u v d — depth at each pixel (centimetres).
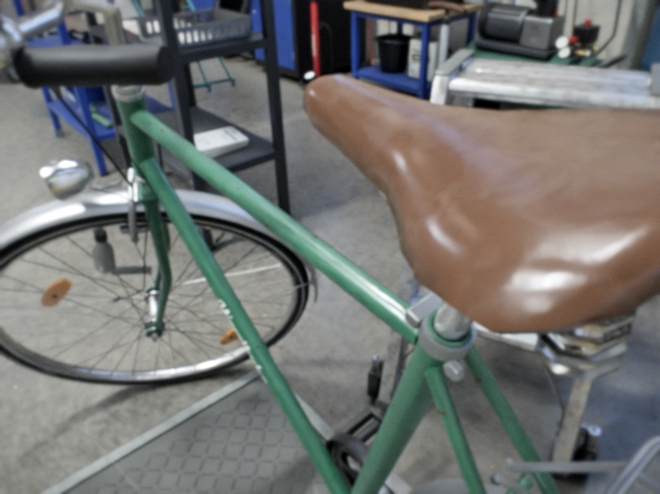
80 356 151.5
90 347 154.4
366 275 45.8
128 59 39.8
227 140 197.0
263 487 115.6
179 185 242.6
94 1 62.3
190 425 130.1
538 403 131.8
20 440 128.0
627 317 19.1
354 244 195.7
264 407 134.0
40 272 187.7
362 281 45.2
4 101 361.5
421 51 287.6
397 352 122.0
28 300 174.3
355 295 45.4
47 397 139.1
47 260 194.0
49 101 289.5
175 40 155.4
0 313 169.1
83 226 88.8
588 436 110.2
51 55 41.3
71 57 40.9
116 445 125.8
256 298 170.9
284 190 205.8
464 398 133.9
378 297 43.8
